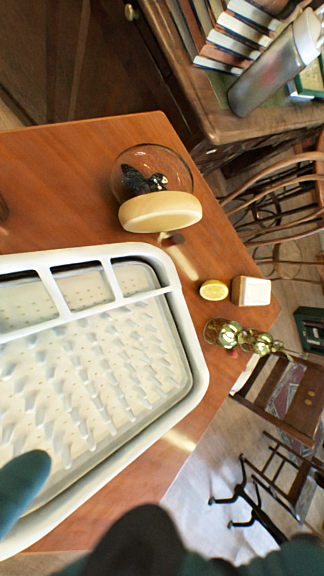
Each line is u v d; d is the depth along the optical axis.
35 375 0.202
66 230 0.253
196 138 0.431
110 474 0.222
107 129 0.284
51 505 0.196
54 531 0.248
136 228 0.277
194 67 0.349
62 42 0.443
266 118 0.507
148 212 0.216
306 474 1.564
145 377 0.284
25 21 0.450
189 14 0.300
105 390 0.247
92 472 0.222
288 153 2.280
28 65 0.543
